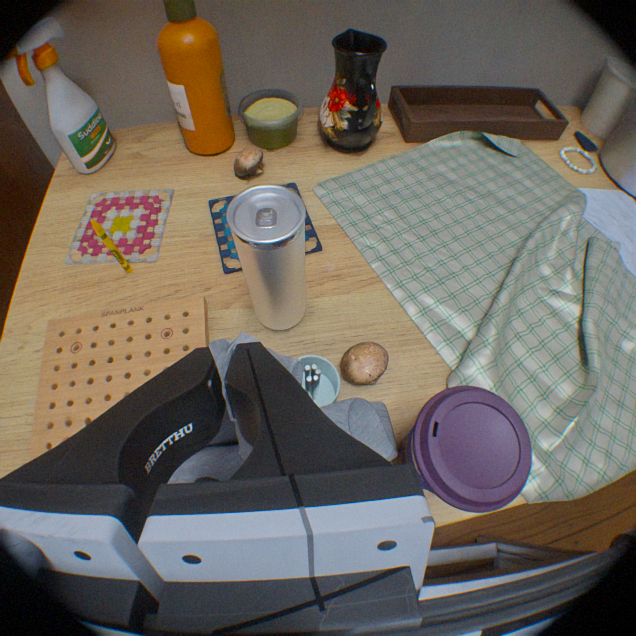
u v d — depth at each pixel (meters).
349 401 0.277
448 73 0.578
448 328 0.383
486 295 0.405
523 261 0.401
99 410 0.316
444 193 0.487
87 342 0.349
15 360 0.352
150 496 0.083
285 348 0.369
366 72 0.416
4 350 0.357
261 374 0.098
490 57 0.556
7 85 0.449
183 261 0.421
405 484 0.050
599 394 0.344
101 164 0.500
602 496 0.949
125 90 0.517
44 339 0.366
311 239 0.443
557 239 0.436
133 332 0.357
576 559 0.494
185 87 0.422
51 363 0.336
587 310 0.378
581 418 0.320
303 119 0.568
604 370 0.354
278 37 0.491
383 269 0.420
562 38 0.523
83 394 0.323
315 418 0.079
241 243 0.252
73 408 0.316
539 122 0.533
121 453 0.073
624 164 0.491
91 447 0.074
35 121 0.520
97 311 0.385
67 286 0.401
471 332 0.381
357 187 0.488
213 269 0.417
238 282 0.408
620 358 0.368
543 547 0.638
